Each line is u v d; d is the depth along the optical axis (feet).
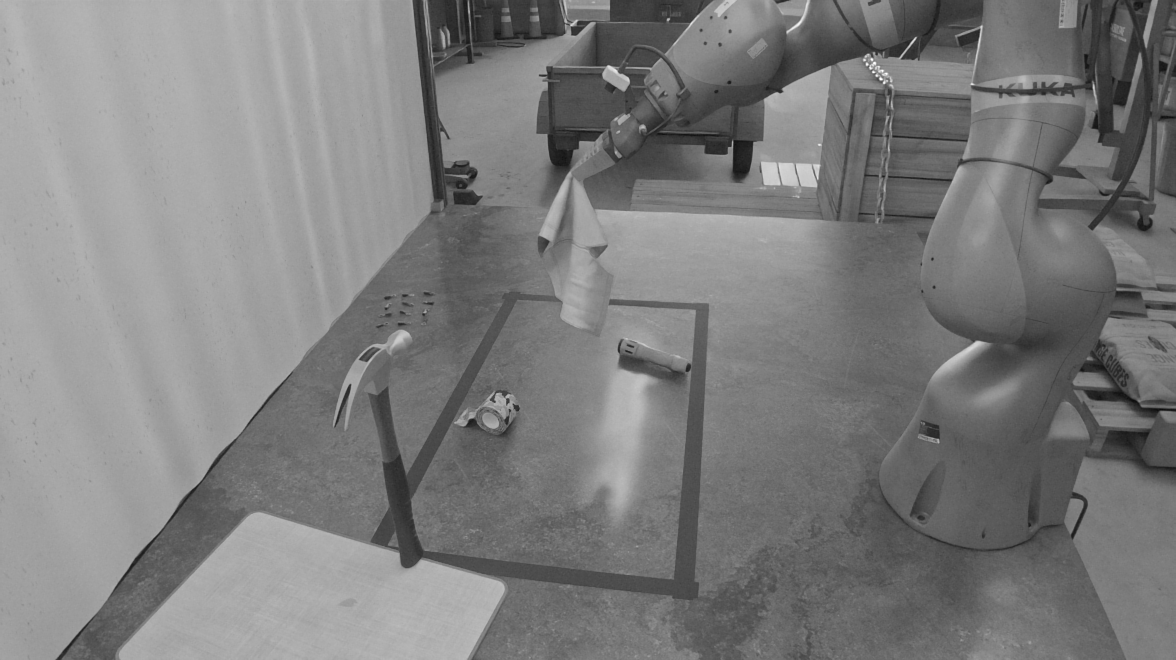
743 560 3.315
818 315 5.164
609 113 12.876
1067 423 3.275
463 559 3.353
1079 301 2.780
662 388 4.463
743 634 2.977
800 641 2.936
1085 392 8.453
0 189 2.514
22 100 2.557
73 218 2.880
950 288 2.909
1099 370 8.401
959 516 3.290
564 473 3.841
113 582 3.181
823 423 4.140
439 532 3.499
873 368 4.592
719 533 3.460
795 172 14.205
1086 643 2.831
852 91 7.574
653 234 6.386
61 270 2.827
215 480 3.815
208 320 3.811
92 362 3.026
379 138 5.760
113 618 3.040
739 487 3.721
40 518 2.756
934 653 2.851
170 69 3.367
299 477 3.836
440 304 5.404
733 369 4.619
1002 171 2.816
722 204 9.893
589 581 3.234
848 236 6.297
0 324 2.547
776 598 3.127
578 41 14.828
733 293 5.459
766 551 3.355
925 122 7.583
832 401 4.313
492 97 20.929
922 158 7.774
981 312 2.869
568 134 13.076
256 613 3.072
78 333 2.939
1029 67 2.758
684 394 4.407
